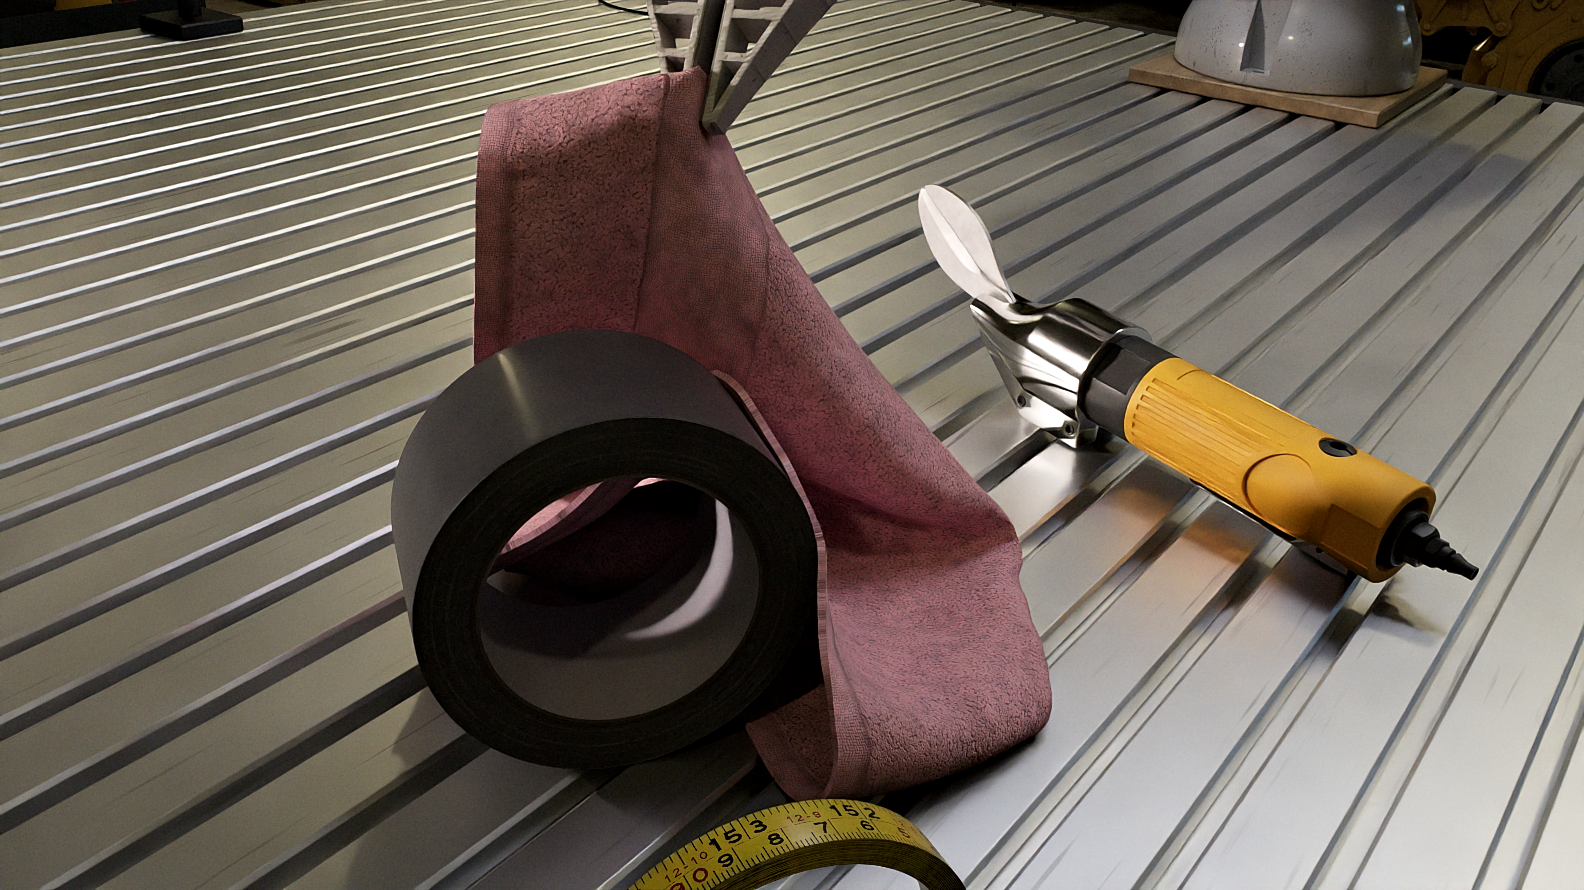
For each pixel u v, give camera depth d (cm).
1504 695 47.5
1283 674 47.9
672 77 42.3
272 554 51.5
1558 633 50.9
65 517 53.0
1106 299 77.7
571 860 38.8
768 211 88.2
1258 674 47.9
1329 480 52.4
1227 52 118.6
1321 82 116.1
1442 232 90.9
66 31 276.8
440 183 90.0
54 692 44.1
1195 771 43.3
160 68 112.0
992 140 105.0
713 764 42.5
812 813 27.7
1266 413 55.3
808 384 45.9
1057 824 42.7
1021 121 110.8
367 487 57.0
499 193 42.2
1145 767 43.4
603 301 45.3
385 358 66.6
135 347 66.4
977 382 67.4
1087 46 136.0
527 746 40.9
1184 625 50.2
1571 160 107.8
